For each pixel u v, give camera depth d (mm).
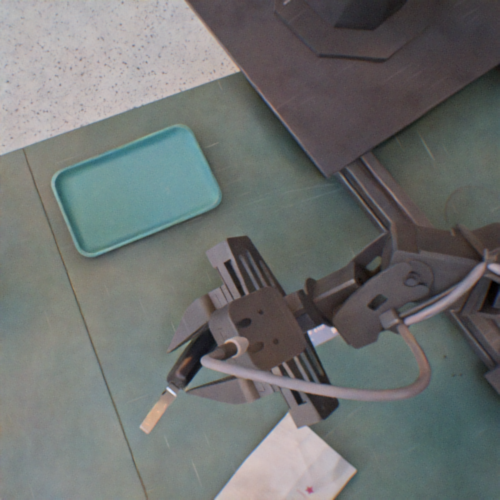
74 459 690
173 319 729
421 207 758
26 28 1857
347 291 411
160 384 709
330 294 417
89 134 793
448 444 686
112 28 1851
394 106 744
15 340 726
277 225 756
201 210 744
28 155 787
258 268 472
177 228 758
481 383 703
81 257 750
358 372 708
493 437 687
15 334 728
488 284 367
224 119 794
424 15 765
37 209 768
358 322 404
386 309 393
